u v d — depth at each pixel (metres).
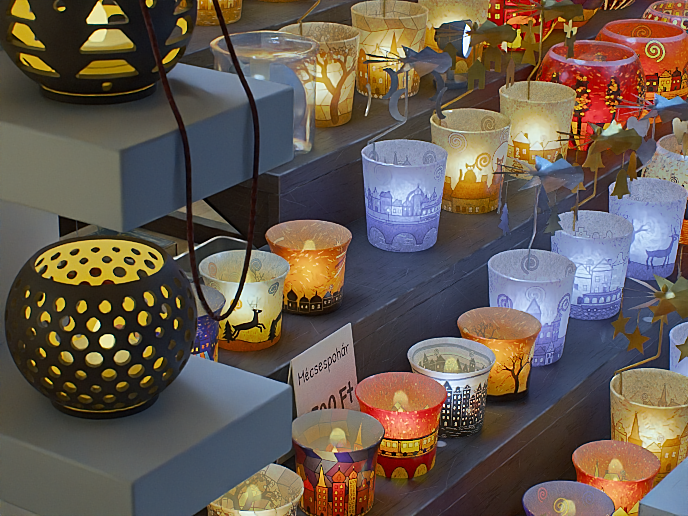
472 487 1.224
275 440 0.822
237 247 2.154
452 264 1.384
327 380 1.216
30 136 0.703
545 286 1.342
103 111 0.726
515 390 1.313
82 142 0.687
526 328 1.334
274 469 1.099
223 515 1.051
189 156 0.707
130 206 0.689
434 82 1.606
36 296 0.762
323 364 1.210
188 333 0.785
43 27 0.705
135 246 0.815
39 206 0.712
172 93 0.753
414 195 1.381
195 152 0.717
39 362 0.762
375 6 1.589
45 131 0.699
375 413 1.180
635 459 1.290
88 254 0.823
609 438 1.422
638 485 1.243
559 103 1.551
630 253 1.544
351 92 1.481
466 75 1.645
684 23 1.804
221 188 0.739
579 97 1.629
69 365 0.757
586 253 1.436
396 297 1.318
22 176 0.712
